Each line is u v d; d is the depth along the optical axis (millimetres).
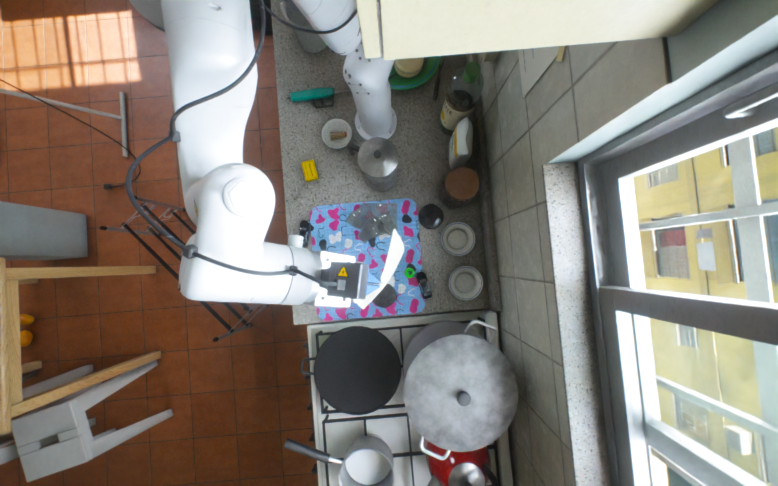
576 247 543
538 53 541
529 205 633
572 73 455
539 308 627
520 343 744
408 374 689
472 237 903
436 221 915
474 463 765
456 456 776
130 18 1853
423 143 931
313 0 488
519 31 271
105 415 1765
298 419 1764
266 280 346
